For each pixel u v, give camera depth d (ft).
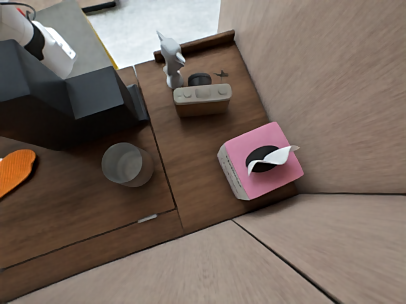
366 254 0.469
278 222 0.958
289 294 0.415
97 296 0.803
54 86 1.081
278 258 0.588
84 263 1.374
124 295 0.712
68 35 2.396
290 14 1.025
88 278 1.151
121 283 0.854
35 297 1.177
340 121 0.929
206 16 4.730
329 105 0.962
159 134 1.560
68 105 1.155
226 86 1.339
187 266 0.783
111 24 4.636
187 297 0.544
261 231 0.909
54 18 2.434
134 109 1.492
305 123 1.181
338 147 0.991
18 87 0.868
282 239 0.725
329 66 0.893
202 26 4.675
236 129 1.580
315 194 1.305
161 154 1.530
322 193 1.263
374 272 0.404
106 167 1.209
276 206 1.353
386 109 0.724
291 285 0.442
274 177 1.102
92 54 2.356
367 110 0.790
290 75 1.174
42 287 1.381
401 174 0.749
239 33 1.638
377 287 0.365
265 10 1.213
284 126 1.423
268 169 1.108
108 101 1.199
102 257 1.383
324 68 0.922
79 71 2.310
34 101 0.918
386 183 0.814
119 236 1.411
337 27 0.805
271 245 0.704
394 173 0.771
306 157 1.281
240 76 1.670
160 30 4.633
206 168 1.516
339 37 0.809
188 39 4.601
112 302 0.690
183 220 1.440
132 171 1.468
